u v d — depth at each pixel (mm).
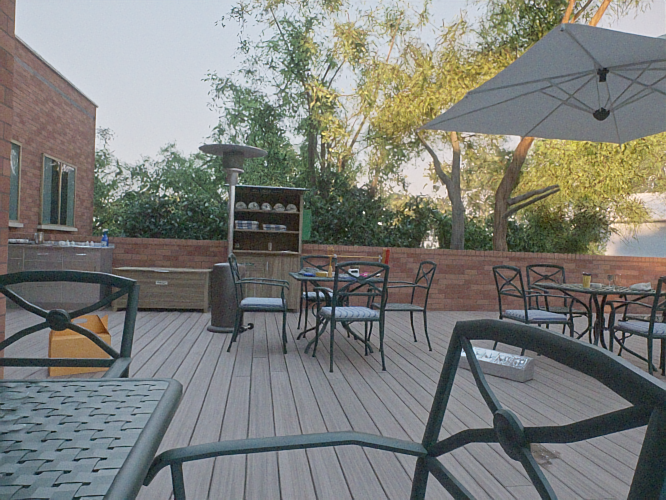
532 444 2535
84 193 12221
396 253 7924
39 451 659
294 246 7628
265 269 7089
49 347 3562
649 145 10448
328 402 3102
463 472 2188
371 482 2063
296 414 2860
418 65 8740
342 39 11922
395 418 2862
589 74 4504
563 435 589
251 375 3688
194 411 2846
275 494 1936
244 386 3384
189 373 3665
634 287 4385
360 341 5164
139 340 4800
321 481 2057
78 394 901
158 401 880
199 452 832
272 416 2815
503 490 2037
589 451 2477
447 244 14719
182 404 2960
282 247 7599
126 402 868
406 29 13190
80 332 1485
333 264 7763
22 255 6519
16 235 7011
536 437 632
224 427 2618
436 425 877
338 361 4222
